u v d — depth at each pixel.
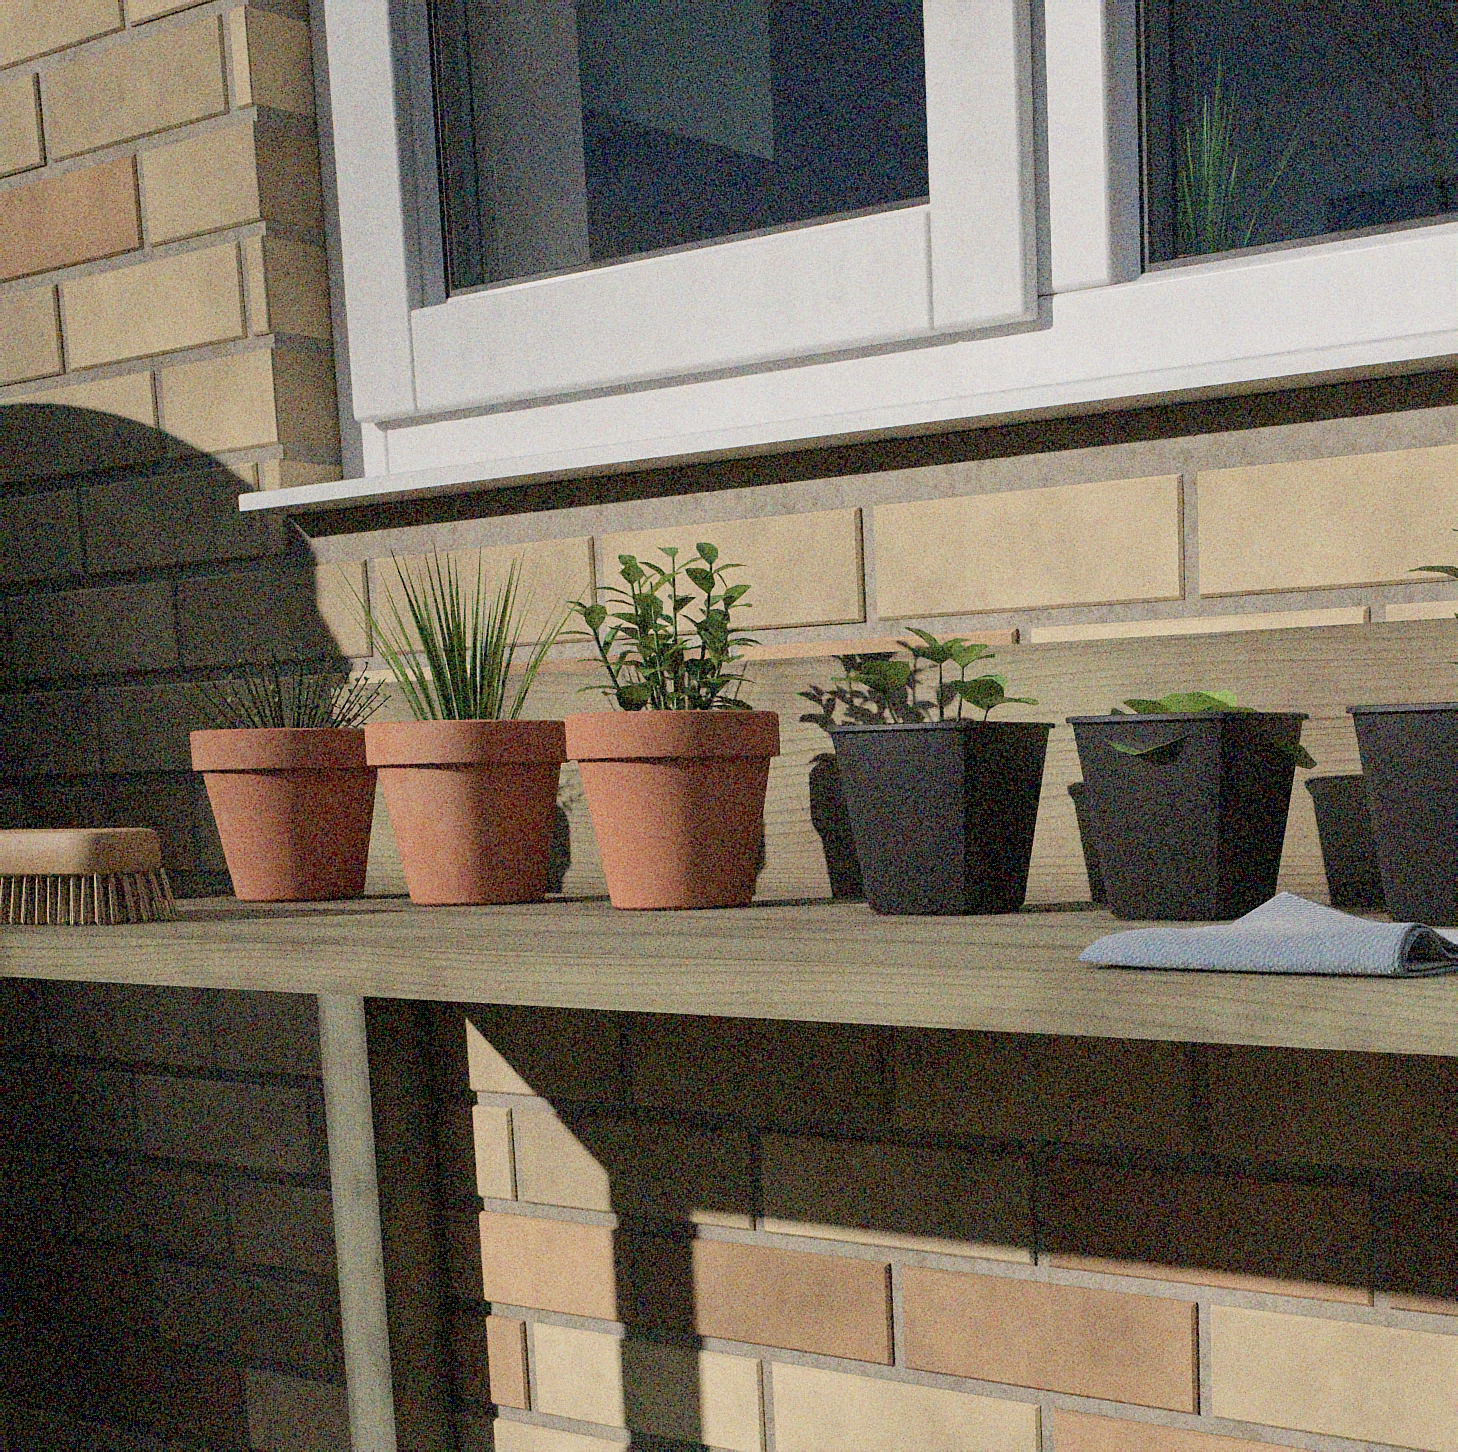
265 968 1.084
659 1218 1.570
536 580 1.547
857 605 1.397
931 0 1.346
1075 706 1.291
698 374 1.508
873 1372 1.485
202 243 1.693
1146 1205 1.343
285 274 1.667
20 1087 1.981
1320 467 1.213
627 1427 1.616
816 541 1.408
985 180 1.343
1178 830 1.094
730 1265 1.537
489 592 1.574
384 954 1.035
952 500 1.349
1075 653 1.286
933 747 1.163
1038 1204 1.391
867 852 1.199
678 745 1.260
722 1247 1.539
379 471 1.691
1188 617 1.274
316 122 1.679
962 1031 1.400
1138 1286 1.358
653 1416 1.600
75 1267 1.972
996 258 1.347
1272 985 0.781
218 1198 1.845
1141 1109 1.335
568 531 1.528
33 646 1.877
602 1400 1.627
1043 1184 1.386
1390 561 1.199
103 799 1.854
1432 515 1.182
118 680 1.826
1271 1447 1.319
